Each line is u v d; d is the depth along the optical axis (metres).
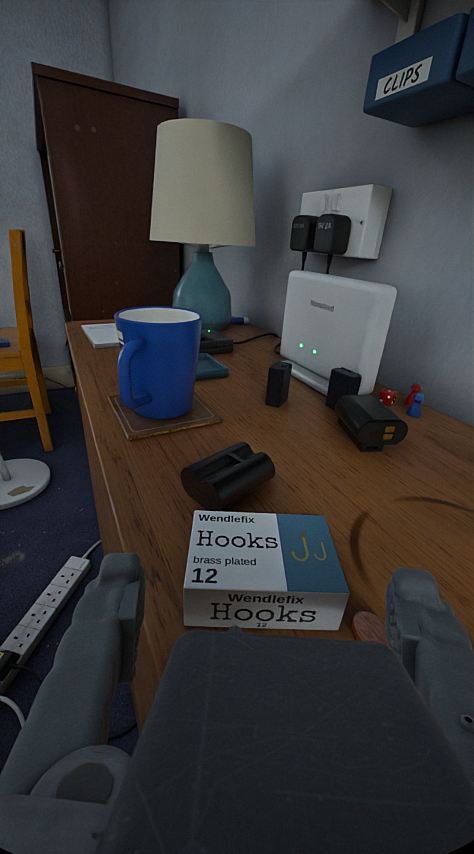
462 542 0.223
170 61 1.013
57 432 1.638
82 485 1.307
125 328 0.297
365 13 0.442
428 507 0.252
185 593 0.154
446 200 0.387
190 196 0.549
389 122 0.434
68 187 0.927
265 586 0.155
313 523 0.192
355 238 0.464
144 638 0.167
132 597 0.123
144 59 1.210
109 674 0.090
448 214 0.388
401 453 0.318
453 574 0.200
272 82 0.623
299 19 0.543
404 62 0.319
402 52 0.320
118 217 1.007
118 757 0.064
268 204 0.689
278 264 0.690
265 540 0.179
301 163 0.587
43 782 0.059
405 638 0.106
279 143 0.630
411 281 0.440
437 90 0.307
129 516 0.227
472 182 0.362
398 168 0.433
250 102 0.691
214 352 0.554
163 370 0.311
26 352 1.298
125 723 0.675
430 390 0.439
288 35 0.570
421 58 0.305
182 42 0.924
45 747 0.068
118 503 0.238
